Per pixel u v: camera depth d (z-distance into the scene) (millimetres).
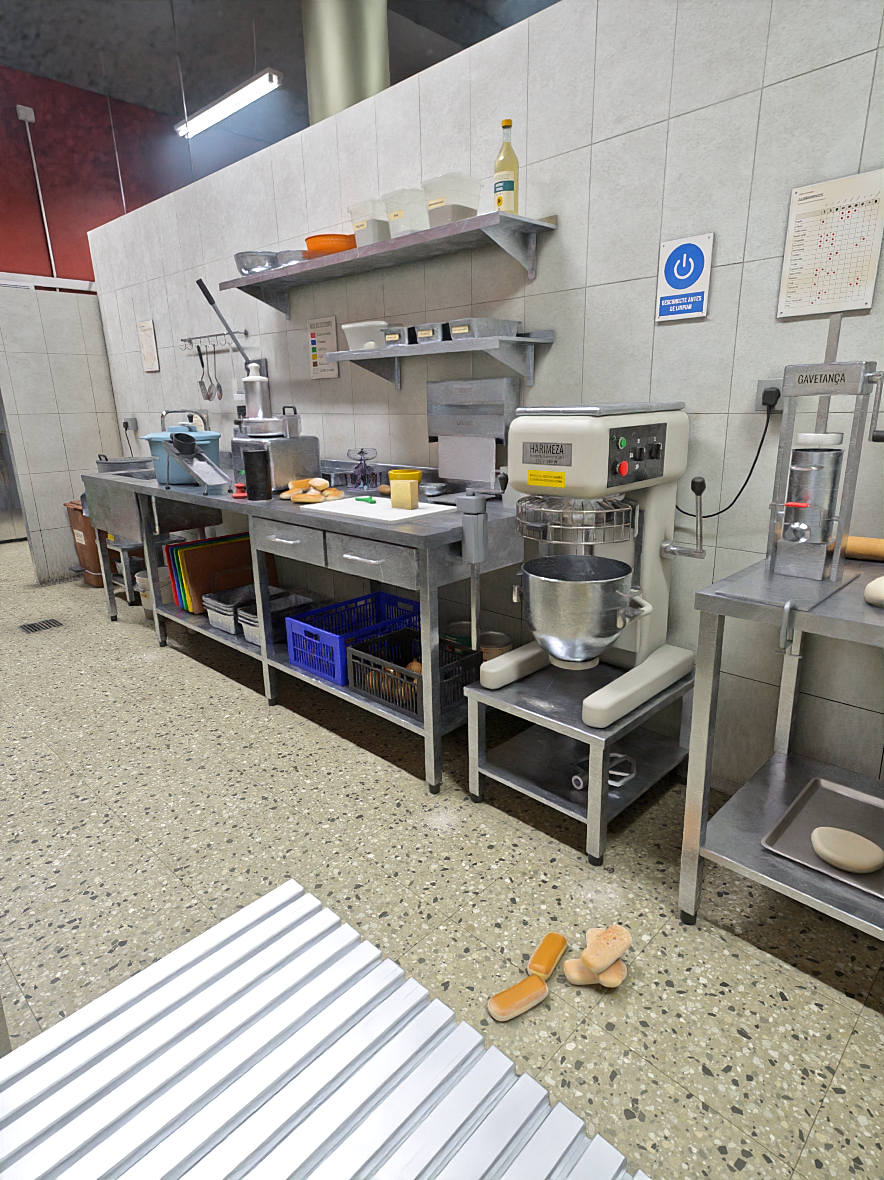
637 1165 1183
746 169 1838
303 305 3279
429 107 2521
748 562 2042
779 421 1903
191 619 3386
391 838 2031
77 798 2289
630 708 1897
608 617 1887
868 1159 1193
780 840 1637
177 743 2630
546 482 1808
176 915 1759
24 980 1587
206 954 686
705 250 1939
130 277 4477
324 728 2713
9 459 6391
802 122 1734
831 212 1719
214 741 2636
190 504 3740
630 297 2129
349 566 2279
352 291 3015
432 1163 498
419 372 2831
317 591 3715
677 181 1966
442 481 2832
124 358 4806
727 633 2133
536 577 1901
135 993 640
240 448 2993
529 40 2197
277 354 3513
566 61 2125
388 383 2975
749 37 1779
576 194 2187
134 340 4635
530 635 2702
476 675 2404
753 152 1820
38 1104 557
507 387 2439
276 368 3546
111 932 1713
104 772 2442
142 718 2845
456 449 2662
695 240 1953
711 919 1703
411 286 2763
